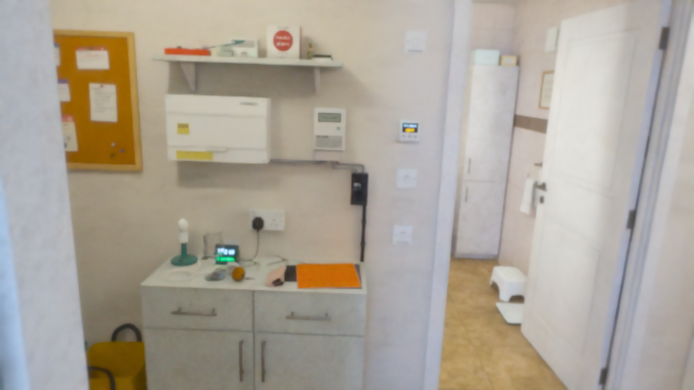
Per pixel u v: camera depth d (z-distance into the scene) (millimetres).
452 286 3890
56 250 200
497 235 4453
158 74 1915
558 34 3283
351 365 1830
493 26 4333
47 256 194
